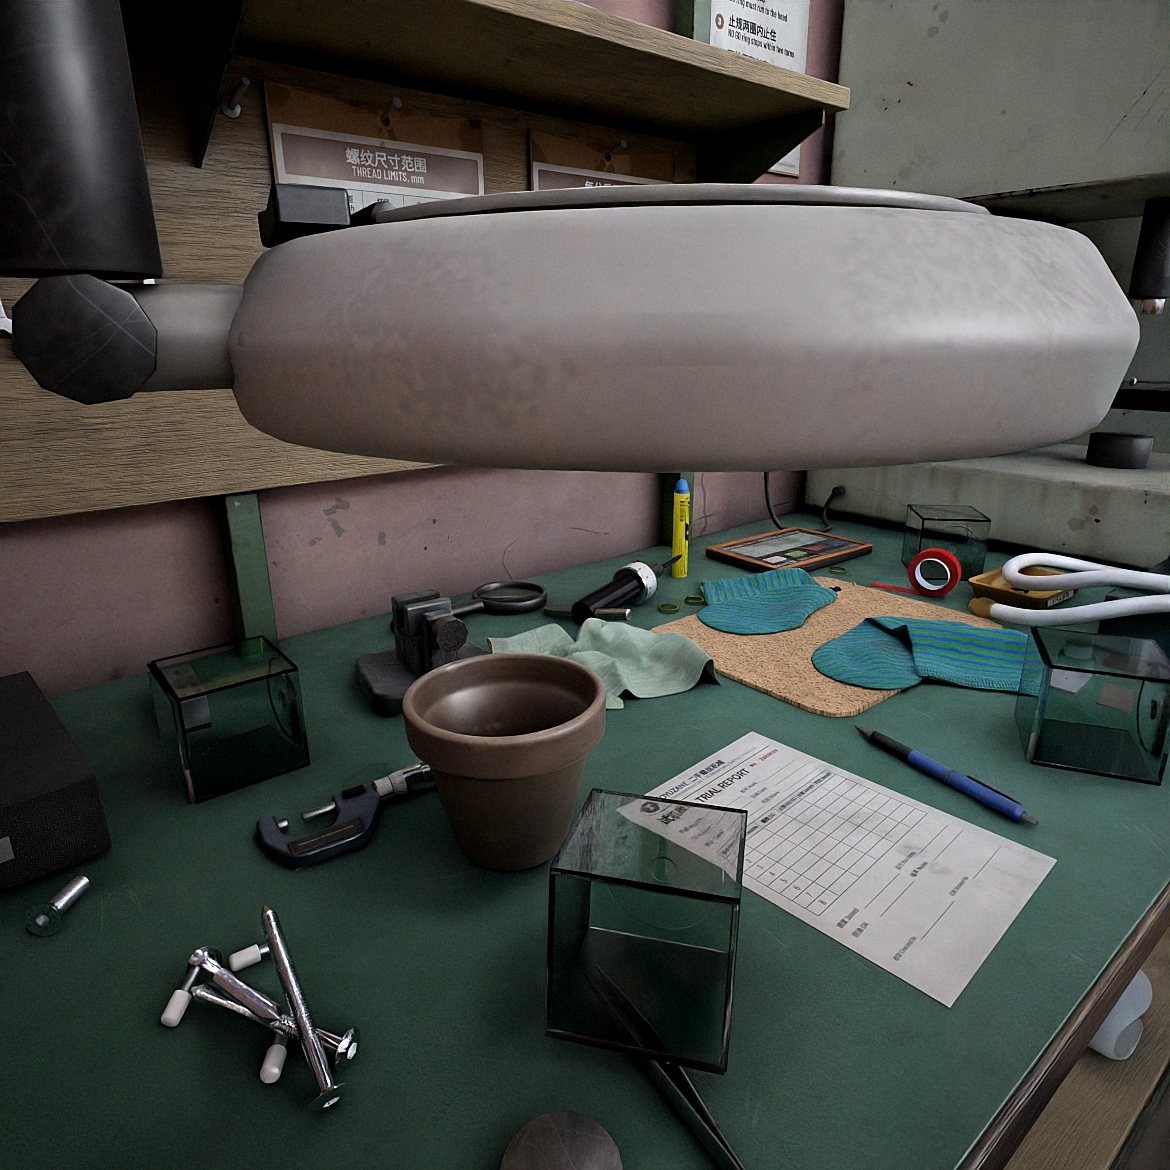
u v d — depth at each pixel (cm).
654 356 9.5
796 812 49.6
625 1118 30.6
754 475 122.6
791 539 108.2
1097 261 12.4
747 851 45.9
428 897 42.5
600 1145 28.6
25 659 66.0
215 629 75.4
